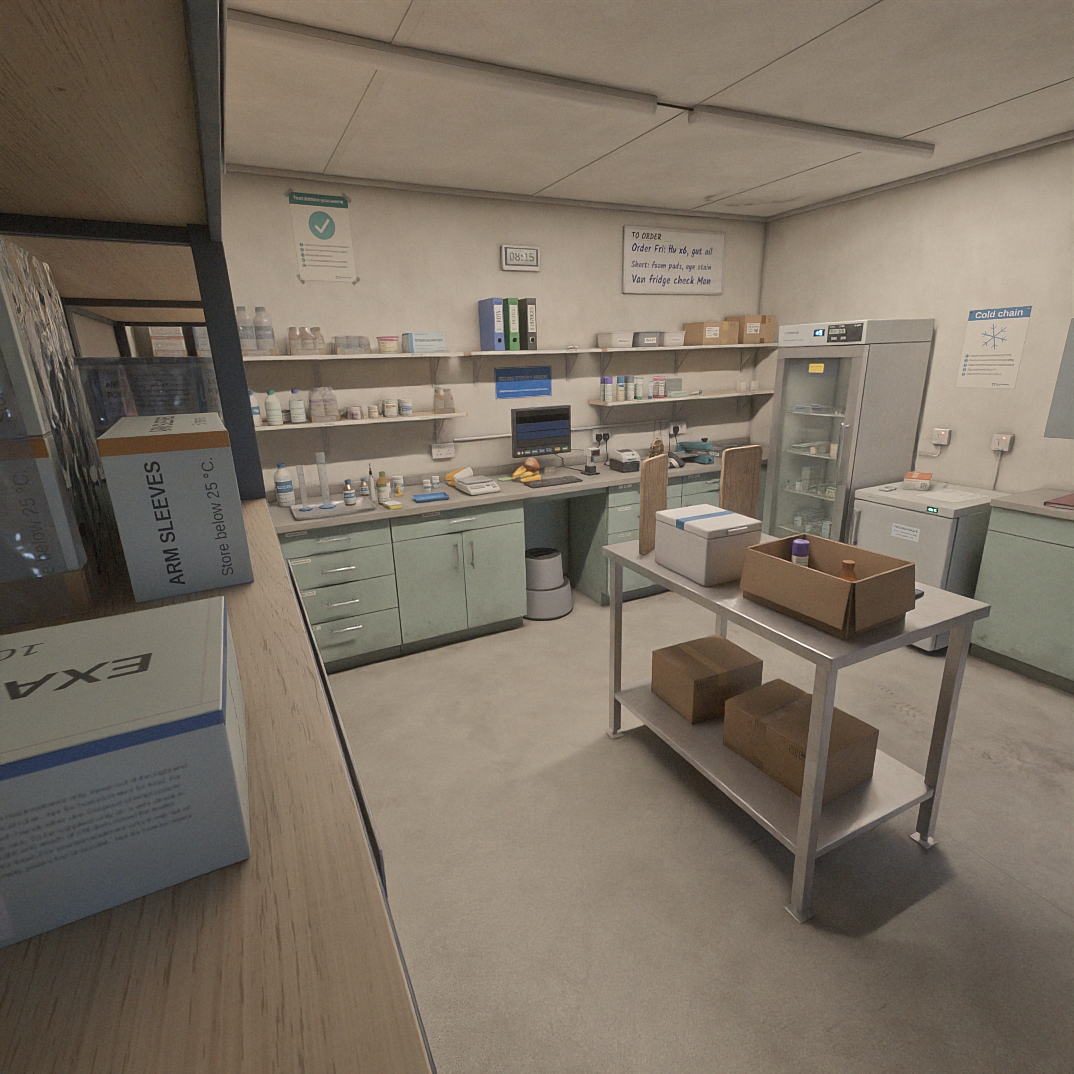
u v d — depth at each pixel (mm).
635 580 4095
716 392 4640
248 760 286
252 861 229
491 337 3600
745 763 2180
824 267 4191
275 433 3383
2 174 532
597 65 2051
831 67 2140
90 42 316
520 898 1934
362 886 217
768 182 3572
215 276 743
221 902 213
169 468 465
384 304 3476
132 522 462
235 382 780
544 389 4063
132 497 458
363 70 2046
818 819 1756
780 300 4549
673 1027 1567
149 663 246
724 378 4752
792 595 1760
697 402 4689
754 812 1957
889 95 2405
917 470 3830
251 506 782
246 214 3079
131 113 403
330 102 2292
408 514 3213
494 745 2680
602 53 1972
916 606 1851
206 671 238
